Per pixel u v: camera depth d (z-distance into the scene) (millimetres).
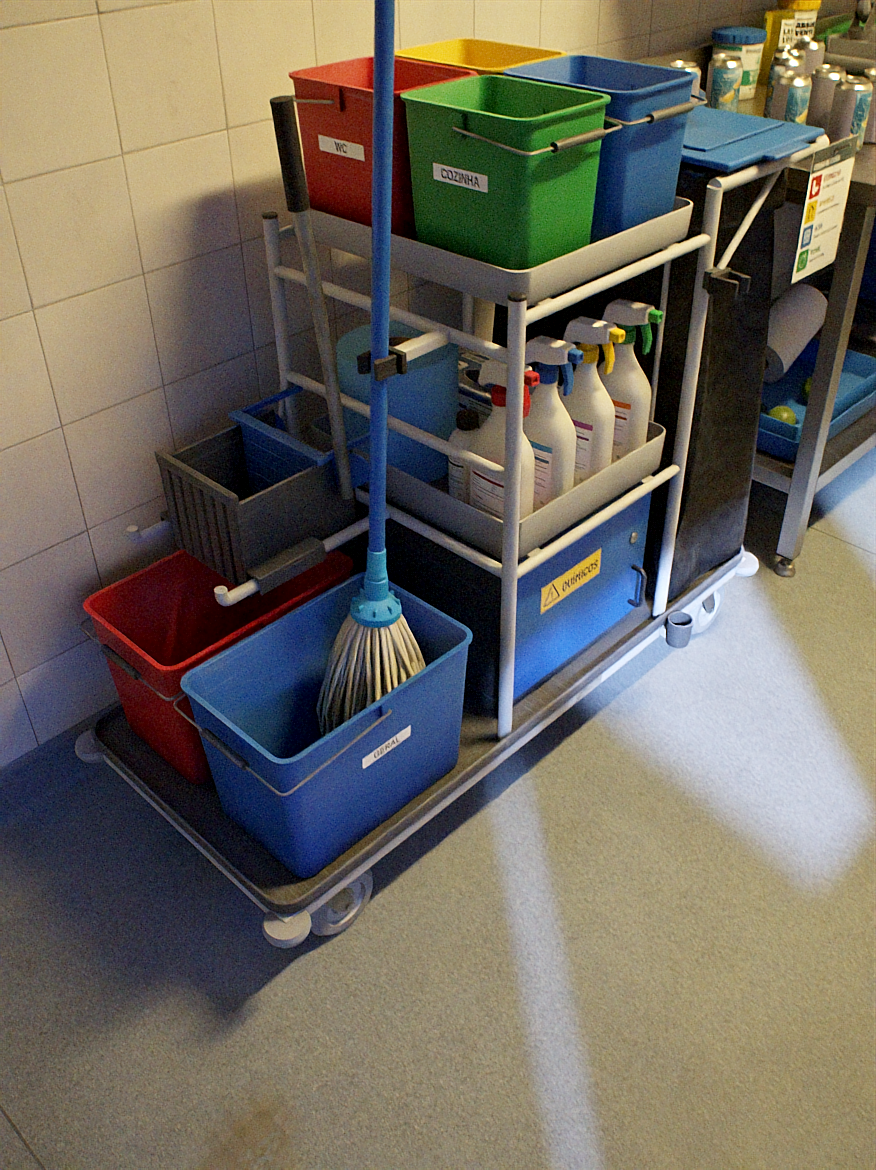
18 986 1530
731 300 1766
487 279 1288
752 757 1876
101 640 1574
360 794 1448
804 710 1970
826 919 1600
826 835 1731
